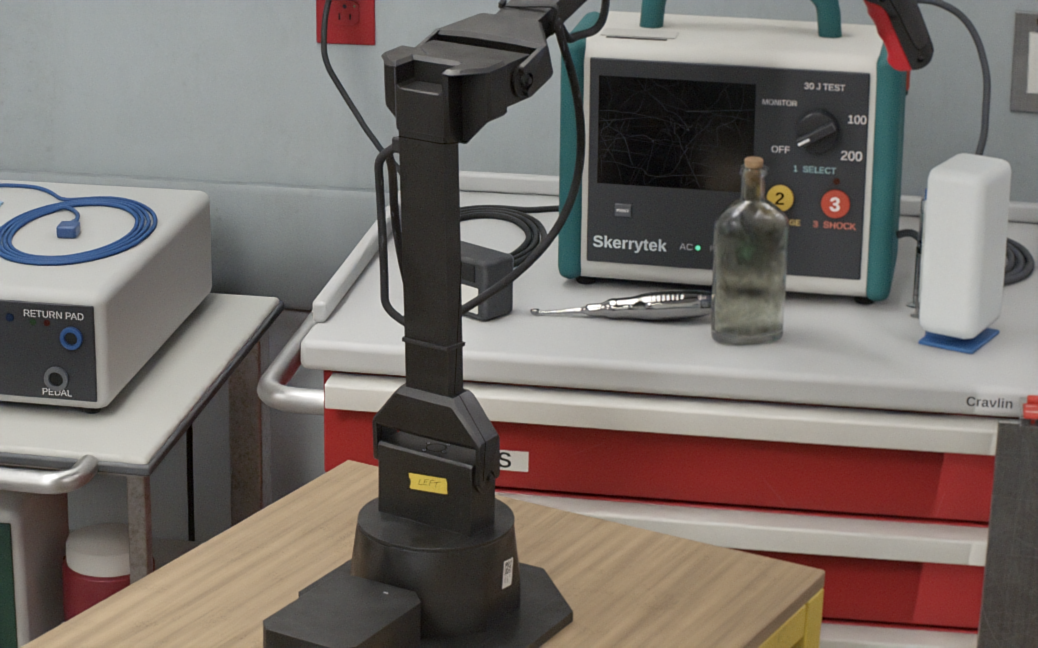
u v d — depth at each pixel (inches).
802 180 93.69
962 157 89.62
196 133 118.23
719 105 93.87
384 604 73.85
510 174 110.76
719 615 77.09
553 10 75.53
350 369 92.70
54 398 101.11
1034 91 106.01
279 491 122.37
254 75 116.60
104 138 119.61
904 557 87.98
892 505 88.95
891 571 89.66
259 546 83.38
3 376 101.46
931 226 88.82
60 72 119.27
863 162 92.74
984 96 97.57
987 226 88.04
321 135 116.53
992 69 106.85
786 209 94.09
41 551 107.08
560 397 90.40
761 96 93.28
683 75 94.01
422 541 75.47
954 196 87.93
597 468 91.76
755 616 76.90
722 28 96.94
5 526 104.22
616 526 84.03
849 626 90.60
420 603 73.94
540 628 75.93
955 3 106.51
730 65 93.35
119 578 104.79
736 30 96.56
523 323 94.07
